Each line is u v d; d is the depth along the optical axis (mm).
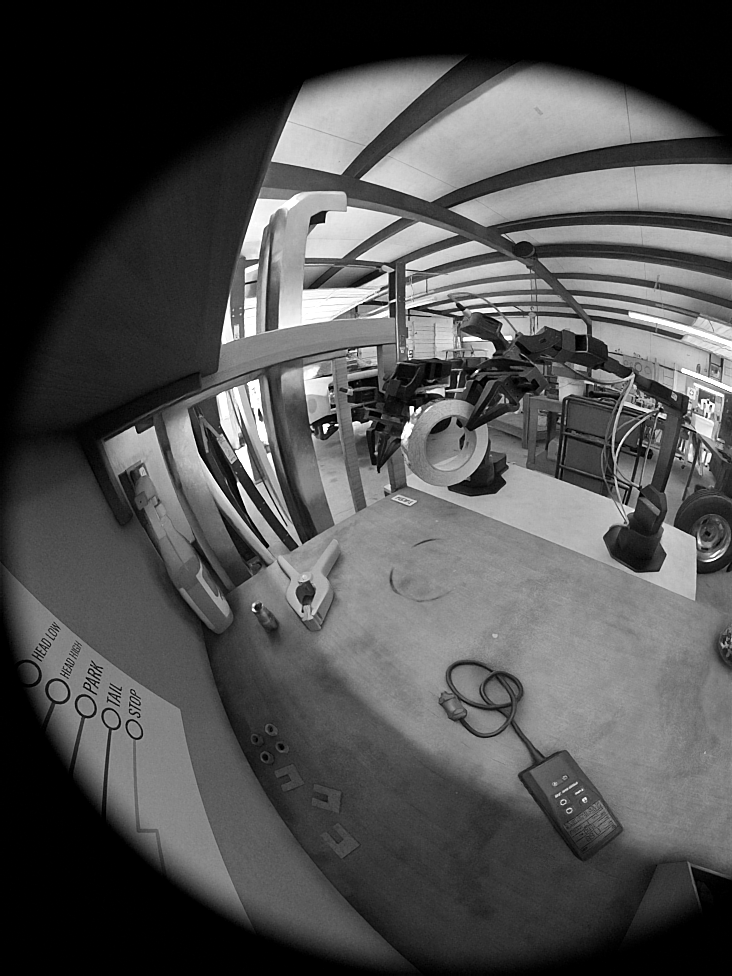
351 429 742
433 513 566
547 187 949
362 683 258
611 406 1417
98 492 80
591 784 121
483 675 275
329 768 152
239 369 259
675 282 2213
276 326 314
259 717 180
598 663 267
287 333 297
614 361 348
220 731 123
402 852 79
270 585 381
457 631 331
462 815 121
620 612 330
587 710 215
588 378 380
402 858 73
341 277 3553
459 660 289
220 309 67
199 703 125
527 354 339
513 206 1455
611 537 674
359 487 848
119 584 88
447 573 422
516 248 2539
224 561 393
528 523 757
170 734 57
